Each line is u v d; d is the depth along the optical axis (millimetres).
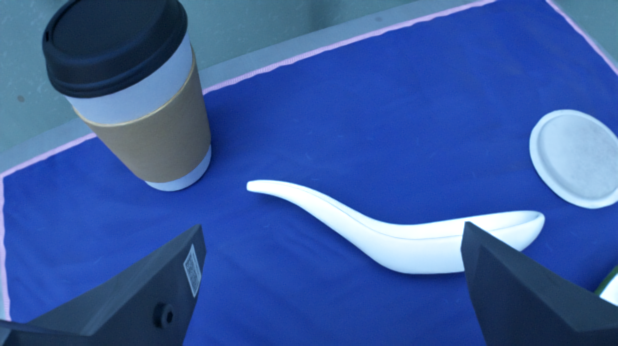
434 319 197
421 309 200
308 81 284
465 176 239
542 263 207
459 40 299
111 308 80
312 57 296
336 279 211
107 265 219
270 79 287
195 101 202
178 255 106
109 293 86
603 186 220
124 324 82
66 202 242
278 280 212
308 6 379
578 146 236
